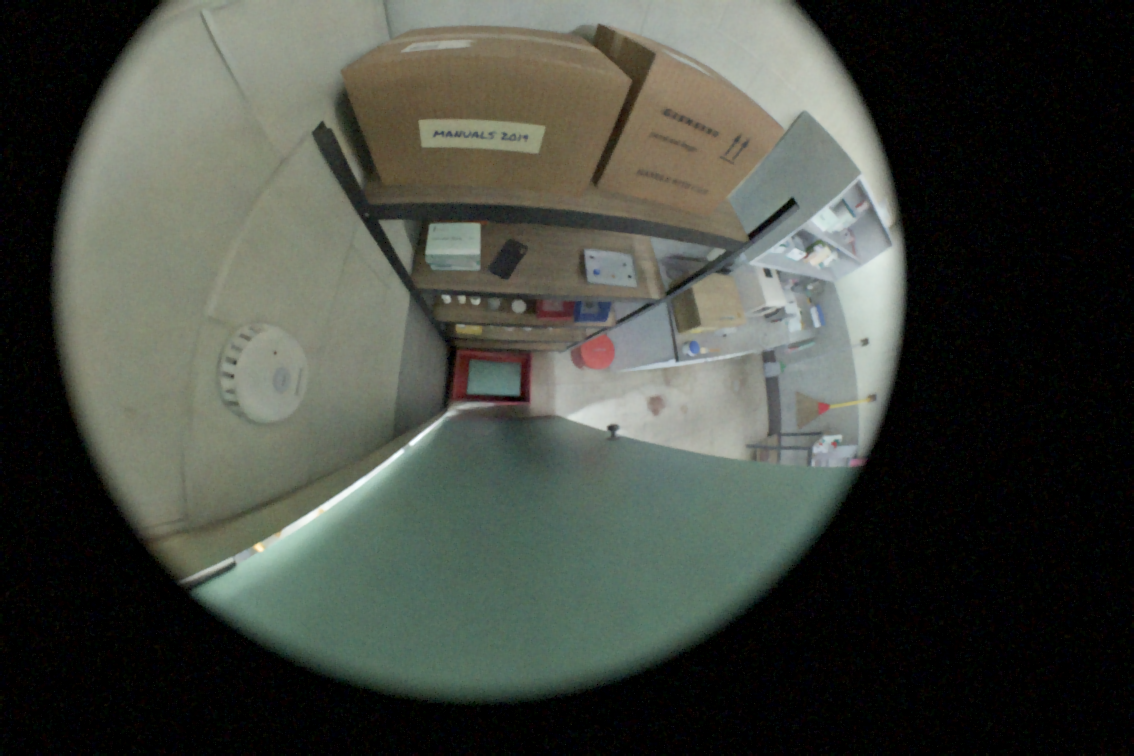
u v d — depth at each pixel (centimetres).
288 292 24.8
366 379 46.5
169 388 8.4
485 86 23.1
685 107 21.0
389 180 39.2
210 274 13.6
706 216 38.5
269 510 13.6
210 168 11.9
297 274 26.4
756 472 18.6
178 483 6.0
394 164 35.7
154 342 7.8
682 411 156.9
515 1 29.0
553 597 10.9
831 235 34.2
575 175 34.3
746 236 36.9
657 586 8.1
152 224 7.5
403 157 34.3
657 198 38.2
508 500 36.5
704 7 16.6
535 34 27.5
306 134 23.7
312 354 29.5
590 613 7.6
